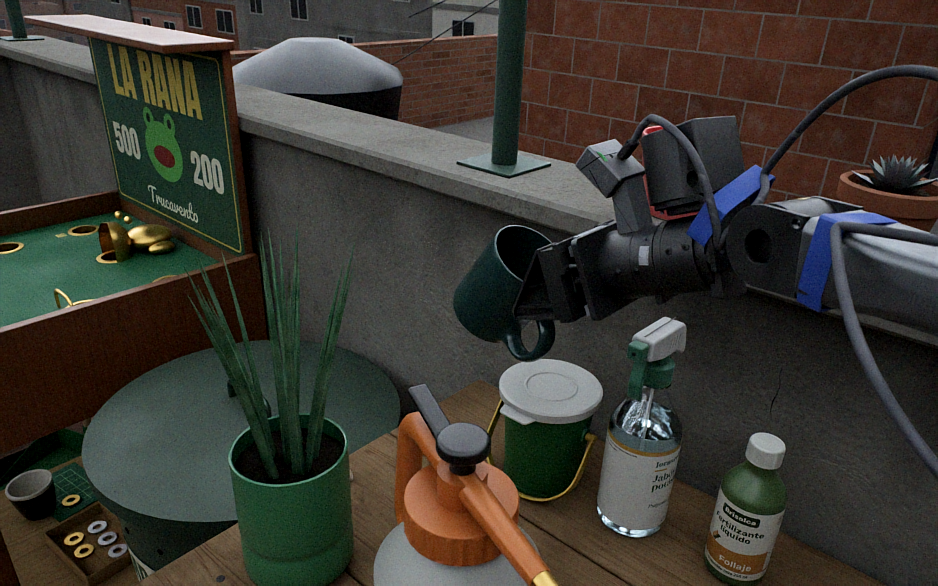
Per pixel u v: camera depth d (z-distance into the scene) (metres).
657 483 0.727
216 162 1.327
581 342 0.924
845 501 0.748
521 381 0.810
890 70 0.383
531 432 0.776
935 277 0.357
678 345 0.701
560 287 0.586
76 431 2.268
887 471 0.708
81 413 1.195
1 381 1.079
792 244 0.436
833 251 0.386
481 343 1.058
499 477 0.507
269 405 1.023
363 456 0.872
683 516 0.798
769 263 0.454
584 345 0.922
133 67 1.430
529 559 0.408
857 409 0.708
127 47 1.420
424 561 0.478
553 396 0.785
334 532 0.658
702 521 0.792
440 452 0.457
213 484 0.914
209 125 1.300
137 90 1.451
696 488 0.873
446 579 0.470
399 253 1.119
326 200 1.206
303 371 1.168
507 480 0.505
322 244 1.257
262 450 0.610
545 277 0.595
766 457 0.650
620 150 0.571
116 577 1.464
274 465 0.626
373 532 0.757
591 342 0.913
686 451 0.866
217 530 0.869
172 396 1.088
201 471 0.935
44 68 1.817
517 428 0.788
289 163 1.243
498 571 0.479
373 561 0.720
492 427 0.859
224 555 0.721
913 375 0.662
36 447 2.108
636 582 0.709
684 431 0.859
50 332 1.112
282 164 1.259
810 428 0.748
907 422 0.311
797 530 0.798
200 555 0.719
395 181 1.070
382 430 1.038
